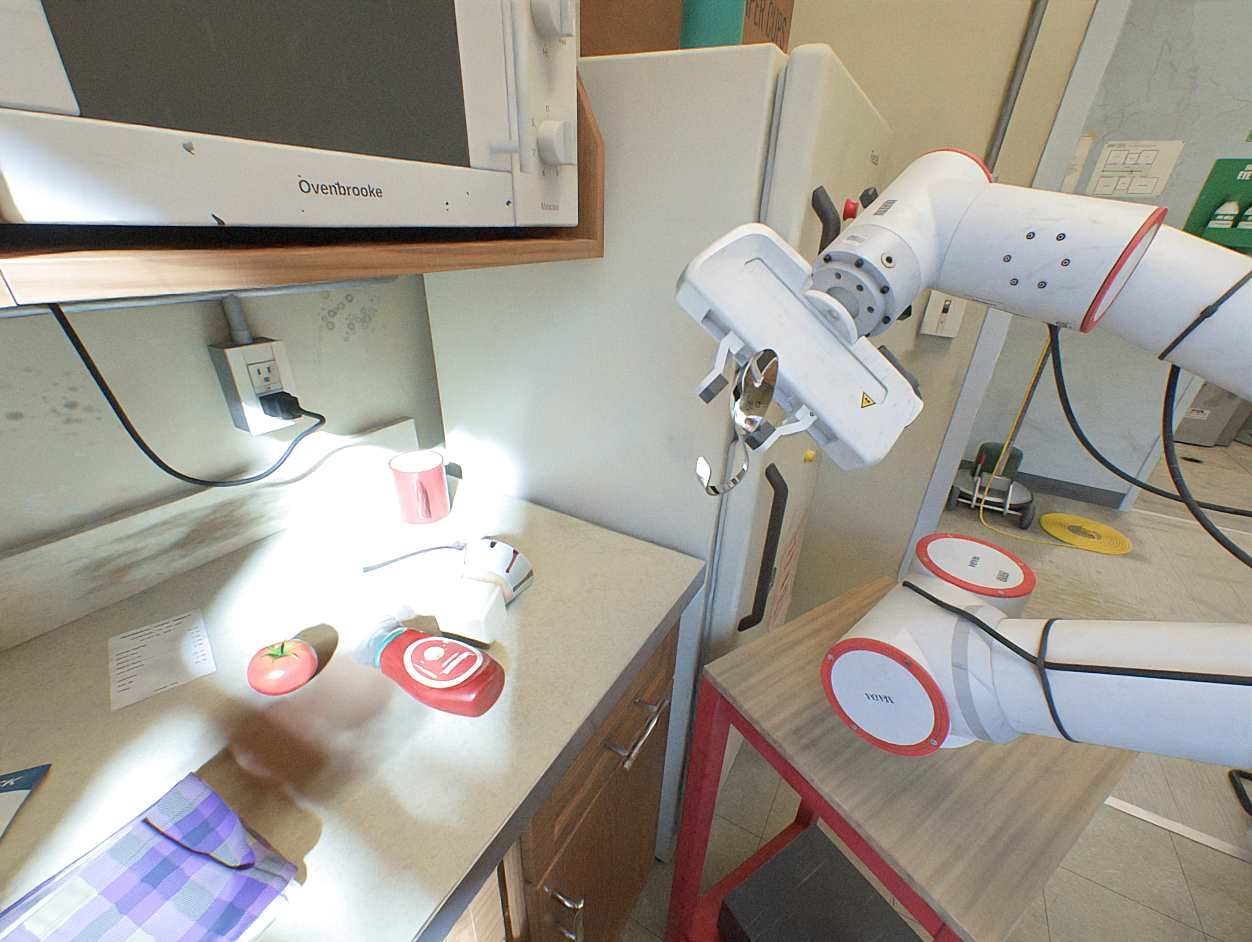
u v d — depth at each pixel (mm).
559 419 857
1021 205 366
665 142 615
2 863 405
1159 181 2433
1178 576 2432
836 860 1050
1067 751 622
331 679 566
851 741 619
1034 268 361
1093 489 3008
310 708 533
